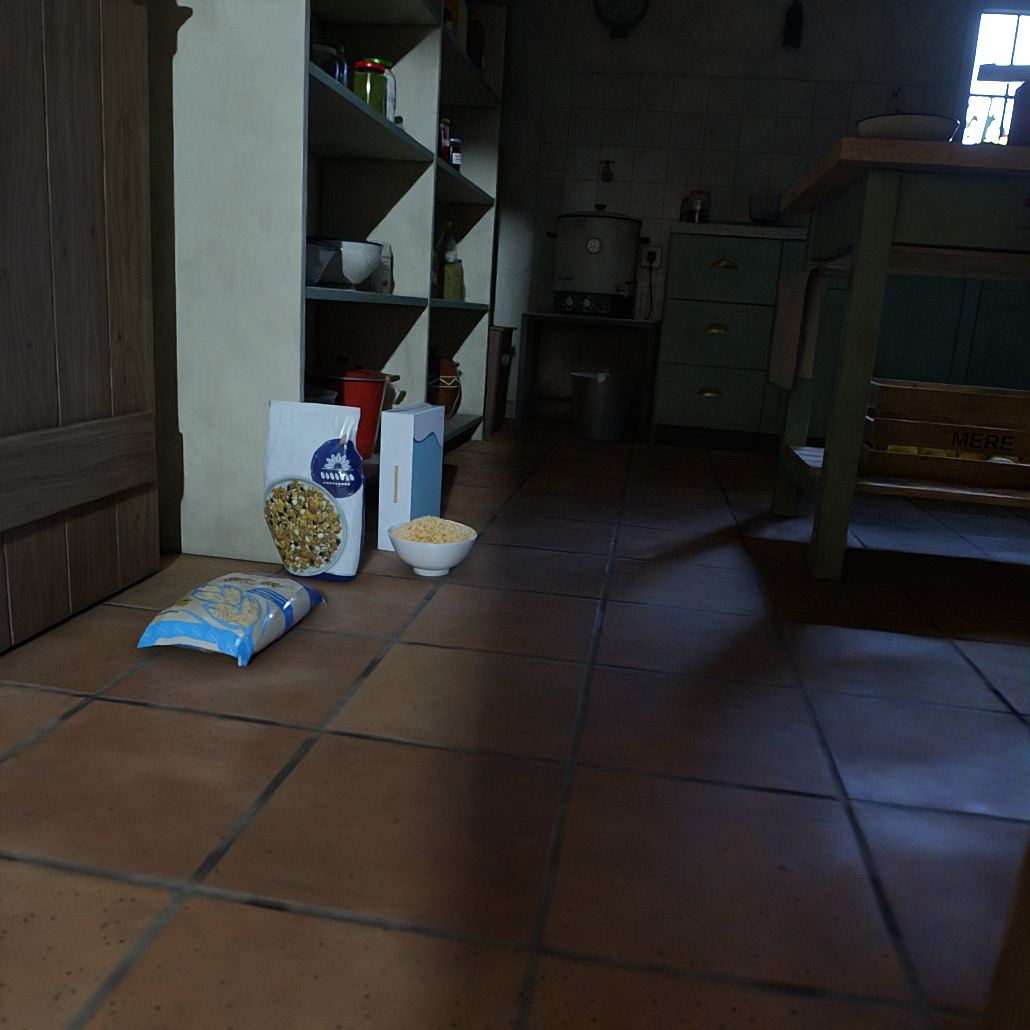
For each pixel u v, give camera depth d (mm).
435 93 2249
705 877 793
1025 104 1510
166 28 1451
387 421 1720
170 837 797
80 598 1303
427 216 2322
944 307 3233
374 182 2324
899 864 829
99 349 1292
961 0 3470
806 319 1828
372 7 2106
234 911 707
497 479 2606
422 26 2217
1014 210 1585
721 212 3786
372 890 745
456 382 3085
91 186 1232
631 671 1251
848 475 1730
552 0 3711
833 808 922
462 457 2949
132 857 764
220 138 1478
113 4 1234
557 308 3623
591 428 3579
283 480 1528
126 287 1344
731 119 3696
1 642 1138
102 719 1006
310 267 1673
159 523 1658
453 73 2668
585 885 771
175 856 770
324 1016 607
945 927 741
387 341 2414
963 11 3475
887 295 3255
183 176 1503
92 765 907
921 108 3572
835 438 1718
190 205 1512
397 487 1743
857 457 1719
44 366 1172
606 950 692
